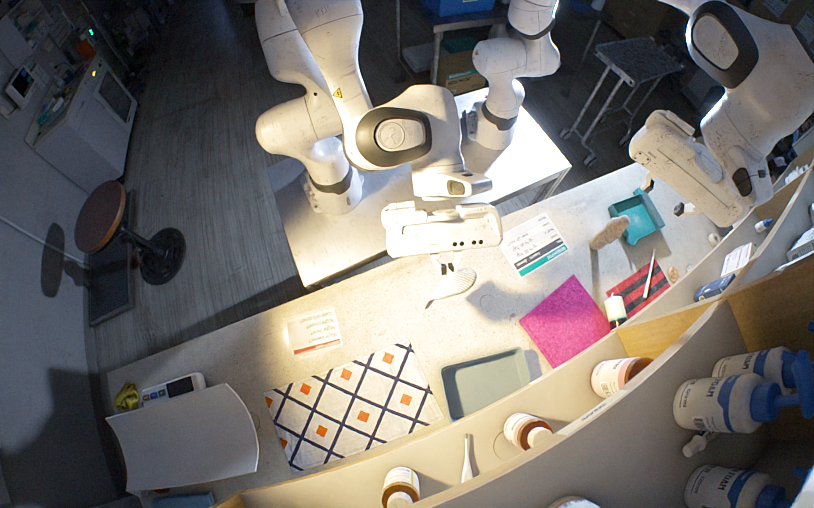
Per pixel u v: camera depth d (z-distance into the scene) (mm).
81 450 1008
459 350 807
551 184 1109
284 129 586
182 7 3544
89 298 1646
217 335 802
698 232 955
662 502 168
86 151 1607
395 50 2664
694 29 214
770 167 1359
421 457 395
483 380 774
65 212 1575
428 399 756
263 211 1987
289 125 586
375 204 938
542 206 976
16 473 441
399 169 987
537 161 1012
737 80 189
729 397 144
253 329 815
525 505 181
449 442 403
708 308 257
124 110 2139
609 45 1431
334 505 361
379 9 3017
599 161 2198
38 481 560
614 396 222
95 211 1224
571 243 926
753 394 127
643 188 397
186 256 1854
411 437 718
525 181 979
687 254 918
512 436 364
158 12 3112
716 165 293
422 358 798
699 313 286
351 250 881
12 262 947
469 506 182
